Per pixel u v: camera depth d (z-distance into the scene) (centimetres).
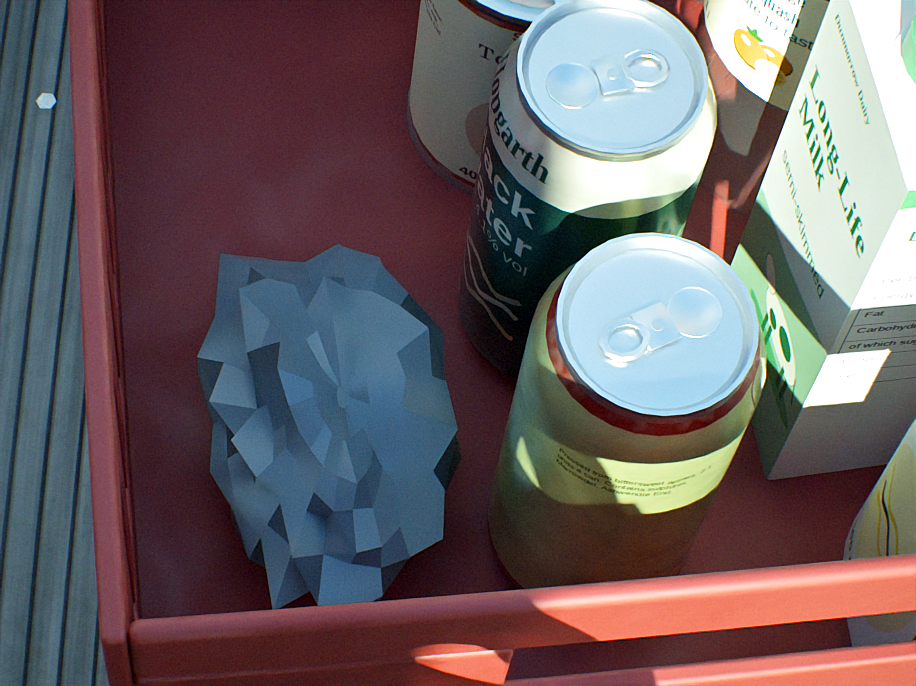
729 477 76.7
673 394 61.6
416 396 70.9
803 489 76.8
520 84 65.2
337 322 71.6
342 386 70.6
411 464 70.8
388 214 80.2
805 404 71.5
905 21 62.2
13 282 78.8
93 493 52.0
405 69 82.9
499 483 70.8
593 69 66.0
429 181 80.9
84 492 75.6
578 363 61.8
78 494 75.6
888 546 68.2
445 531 75.1
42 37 83.3
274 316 71.6
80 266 54.5
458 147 78.7
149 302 77.9
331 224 79.8
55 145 81.4
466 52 73.9
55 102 82.1
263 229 79.5
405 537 69.8
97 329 53.7
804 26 70.5
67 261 79.3
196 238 79.2
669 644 74.0
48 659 73.0
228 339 72.6
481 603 51.5
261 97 81.9
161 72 82.0
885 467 77.3
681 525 67.5
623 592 51.9
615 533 66.7
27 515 75.1
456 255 79.7
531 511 68.3
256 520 70.0
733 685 58.5
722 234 80.9
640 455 62.1
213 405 71.2
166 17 83.1
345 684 54.7
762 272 74.2
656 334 62.1
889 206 61.6
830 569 52.5
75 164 55.8
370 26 83.6
